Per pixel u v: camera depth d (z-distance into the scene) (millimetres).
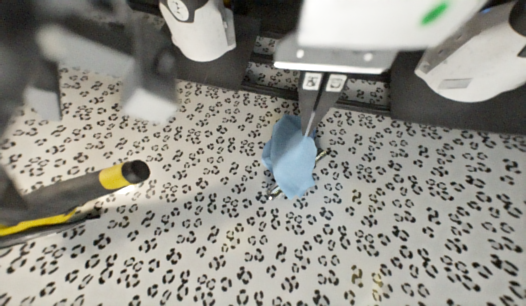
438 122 373
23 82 106
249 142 388
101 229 327
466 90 373
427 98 395
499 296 295
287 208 336
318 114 215
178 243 316
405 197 343
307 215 331
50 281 304
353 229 322
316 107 209
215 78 424
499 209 338
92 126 405
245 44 466
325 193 346
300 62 168
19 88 103
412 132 394
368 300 287
